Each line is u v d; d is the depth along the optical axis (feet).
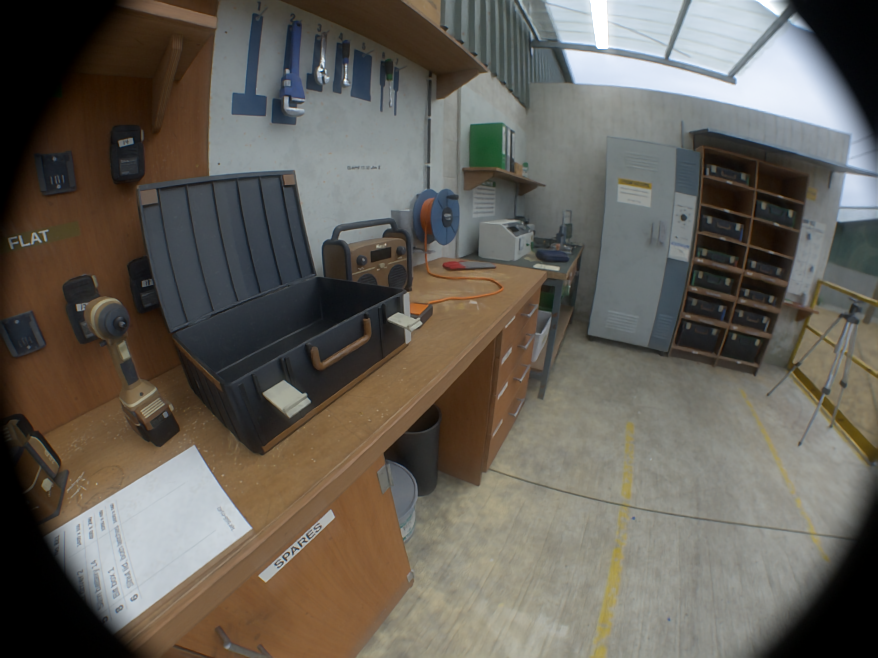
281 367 1.267
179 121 1.348
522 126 8.532
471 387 3.660
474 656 1.867
